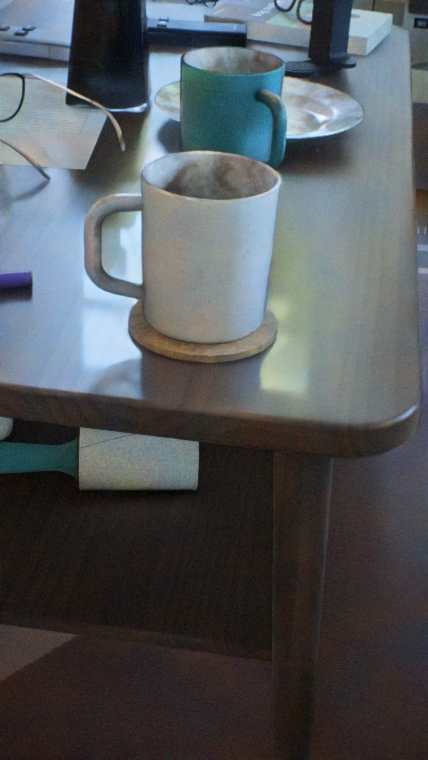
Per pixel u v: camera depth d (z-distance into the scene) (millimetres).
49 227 842
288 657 792
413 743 973
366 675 1039
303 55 1311
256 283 678
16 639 1055
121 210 665
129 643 1058
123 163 969
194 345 688
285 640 786
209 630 847
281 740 826
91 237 669
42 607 859
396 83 1231
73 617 851
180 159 700
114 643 1057
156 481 969
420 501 1277
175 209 642
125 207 663
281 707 813
